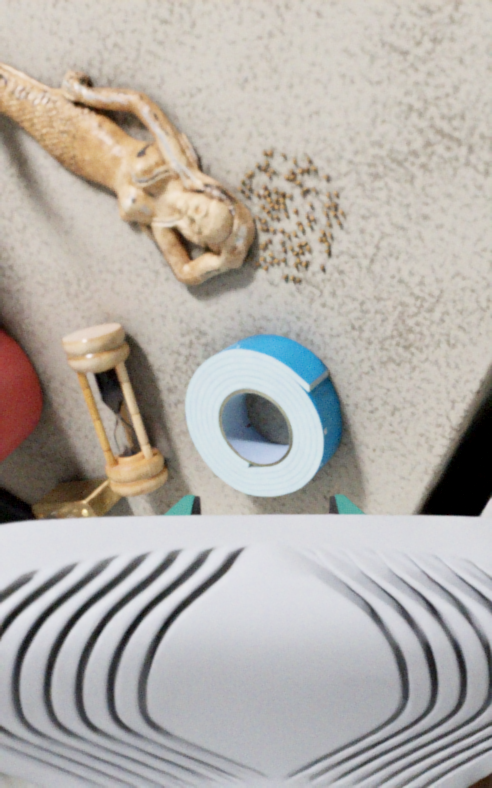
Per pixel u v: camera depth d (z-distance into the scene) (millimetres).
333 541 93
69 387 444
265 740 94
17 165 370
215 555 89
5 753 89
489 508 403
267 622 85
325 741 95
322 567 91
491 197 306
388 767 99
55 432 470
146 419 438
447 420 372
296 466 390
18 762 90
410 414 377
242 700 89
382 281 343
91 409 408
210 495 454
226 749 94
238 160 332
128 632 87
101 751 91
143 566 87
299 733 94
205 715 90
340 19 284
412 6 273
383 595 89
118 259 383
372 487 410
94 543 89
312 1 283
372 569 90
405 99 294
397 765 99
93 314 408
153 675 85
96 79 330
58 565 85
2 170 375
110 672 88
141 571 86
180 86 320
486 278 326
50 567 84
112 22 312
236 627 85
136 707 88
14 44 332
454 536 97
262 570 88
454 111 291
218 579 87
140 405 433
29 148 362
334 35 288
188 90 320
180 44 309
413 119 298
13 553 87
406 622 88
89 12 313
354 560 90
